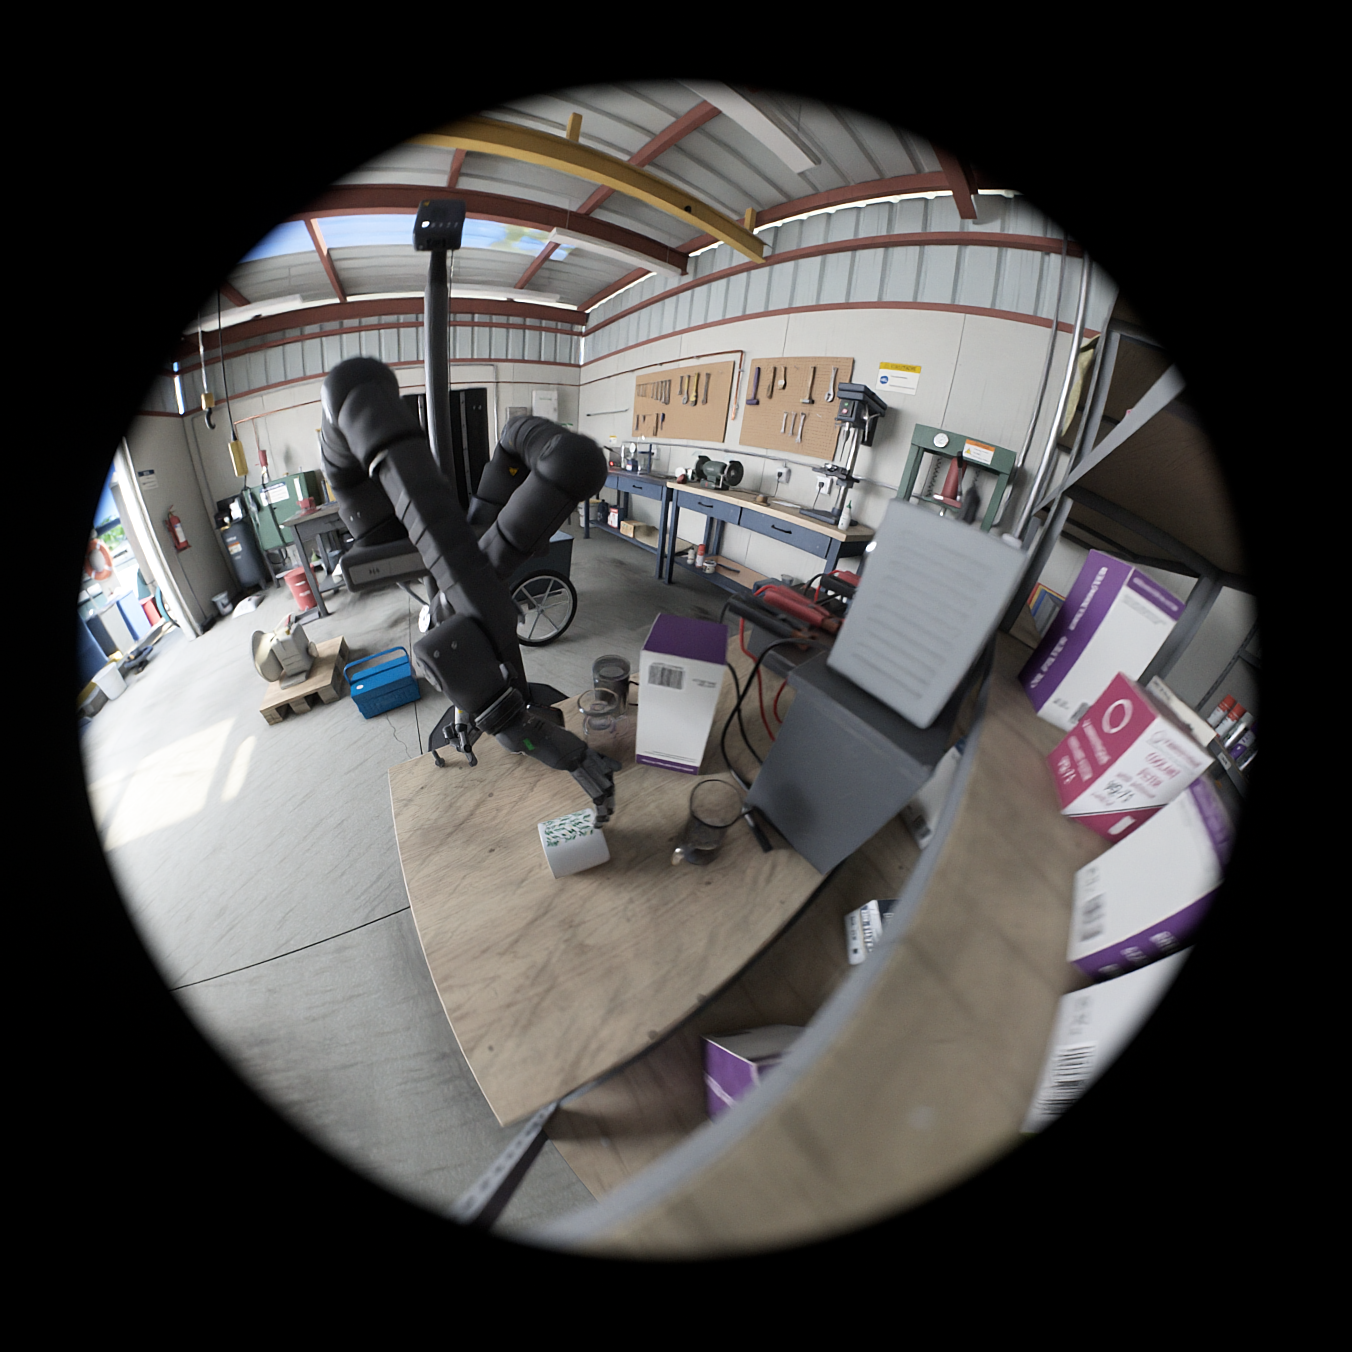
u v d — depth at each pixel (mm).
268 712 1100
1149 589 178
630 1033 279
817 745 415
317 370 1863
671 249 1751
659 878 460
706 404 2556
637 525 3272
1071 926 118
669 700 522
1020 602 571
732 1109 92
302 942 523
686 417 2796
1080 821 193
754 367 2043
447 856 430
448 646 304
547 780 581
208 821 631
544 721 383
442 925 345
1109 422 406
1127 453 155
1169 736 110
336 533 3036
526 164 676
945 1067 76
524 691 1192
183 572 1312
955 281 807
